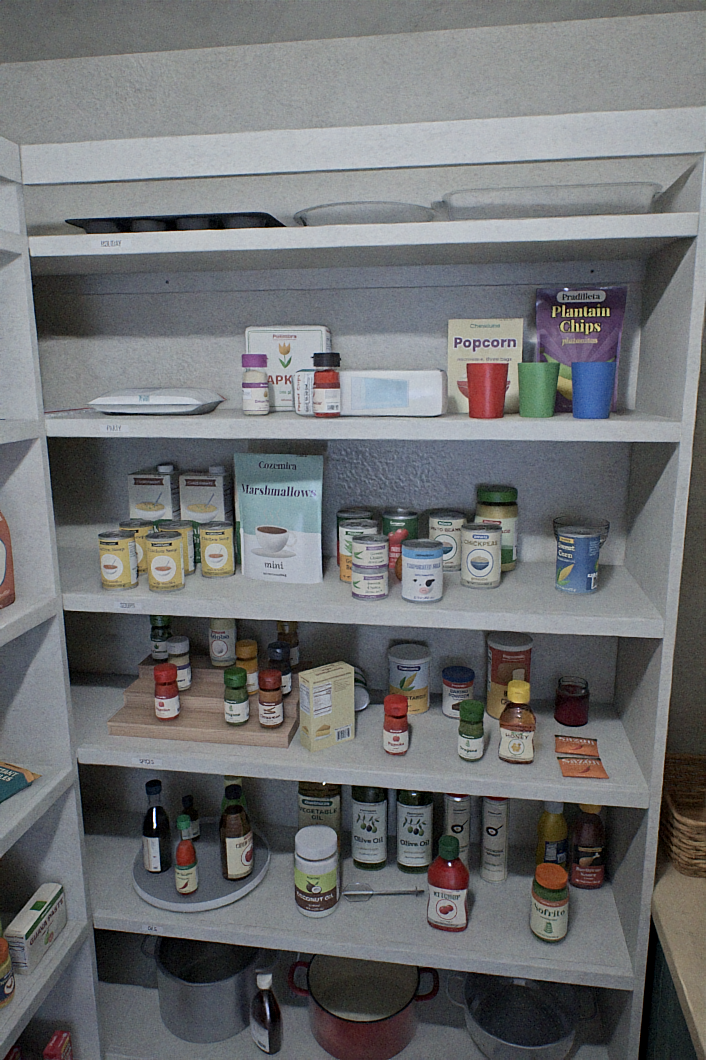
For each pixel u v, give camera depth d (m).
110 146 1.169
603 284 1.422
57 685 1.369
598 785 1.278
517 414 1.318
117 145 1.167
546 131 1.069
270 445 1.591
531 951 1.392
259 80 1.440
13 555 1.326
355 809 1.593
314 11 1.298
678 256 1.168
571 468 1.503
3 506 1.309
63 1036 1.485
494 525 1.396
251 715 1.480
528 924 1.459
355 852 1.616
